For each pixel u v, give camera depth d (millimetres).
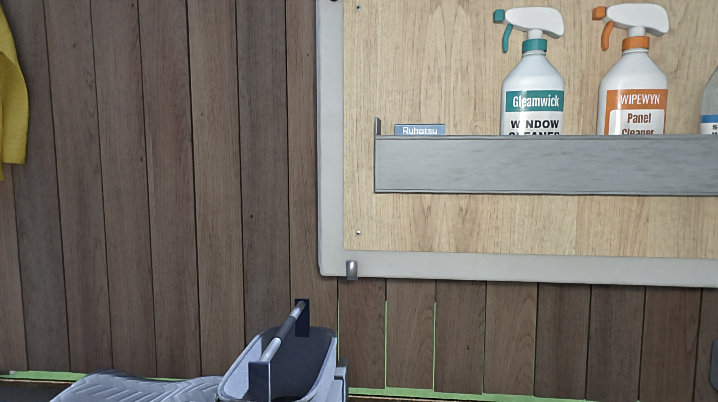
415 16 779
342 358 1383
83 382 1346
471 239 812
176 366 1525
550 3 757
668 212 776
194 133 1433
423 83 790
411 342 1441
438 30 778
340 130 818
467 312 1413
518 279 818
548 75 695
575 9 754
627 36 752
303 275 1449
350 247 834
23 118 1464
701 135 658
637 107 688
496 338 1415
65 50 1442
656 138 665
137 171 1462
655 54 751
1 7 1422
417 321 1432
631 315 1368
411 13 779
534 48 703
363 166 815
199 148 1437
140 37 1415
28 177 1501
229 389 1112
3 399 1483
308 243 1436
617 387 1396
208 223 1461
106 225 1492
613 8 691
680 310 1354
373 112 803
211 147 1433
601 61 759
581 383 1404
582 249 796
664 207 775
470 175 696
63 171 1487
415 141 698
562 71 767
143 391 1317
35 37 1446
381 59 792
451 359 1435
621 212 783
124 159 1462
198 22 1393
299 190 1420
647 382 1386
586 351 1392
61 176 1490
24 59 1458
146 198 1469
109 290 1517
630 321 1371
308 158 1406
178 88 1421
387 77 794
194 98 1420
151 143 1449
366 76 797
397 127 737
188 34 1409
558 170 683
